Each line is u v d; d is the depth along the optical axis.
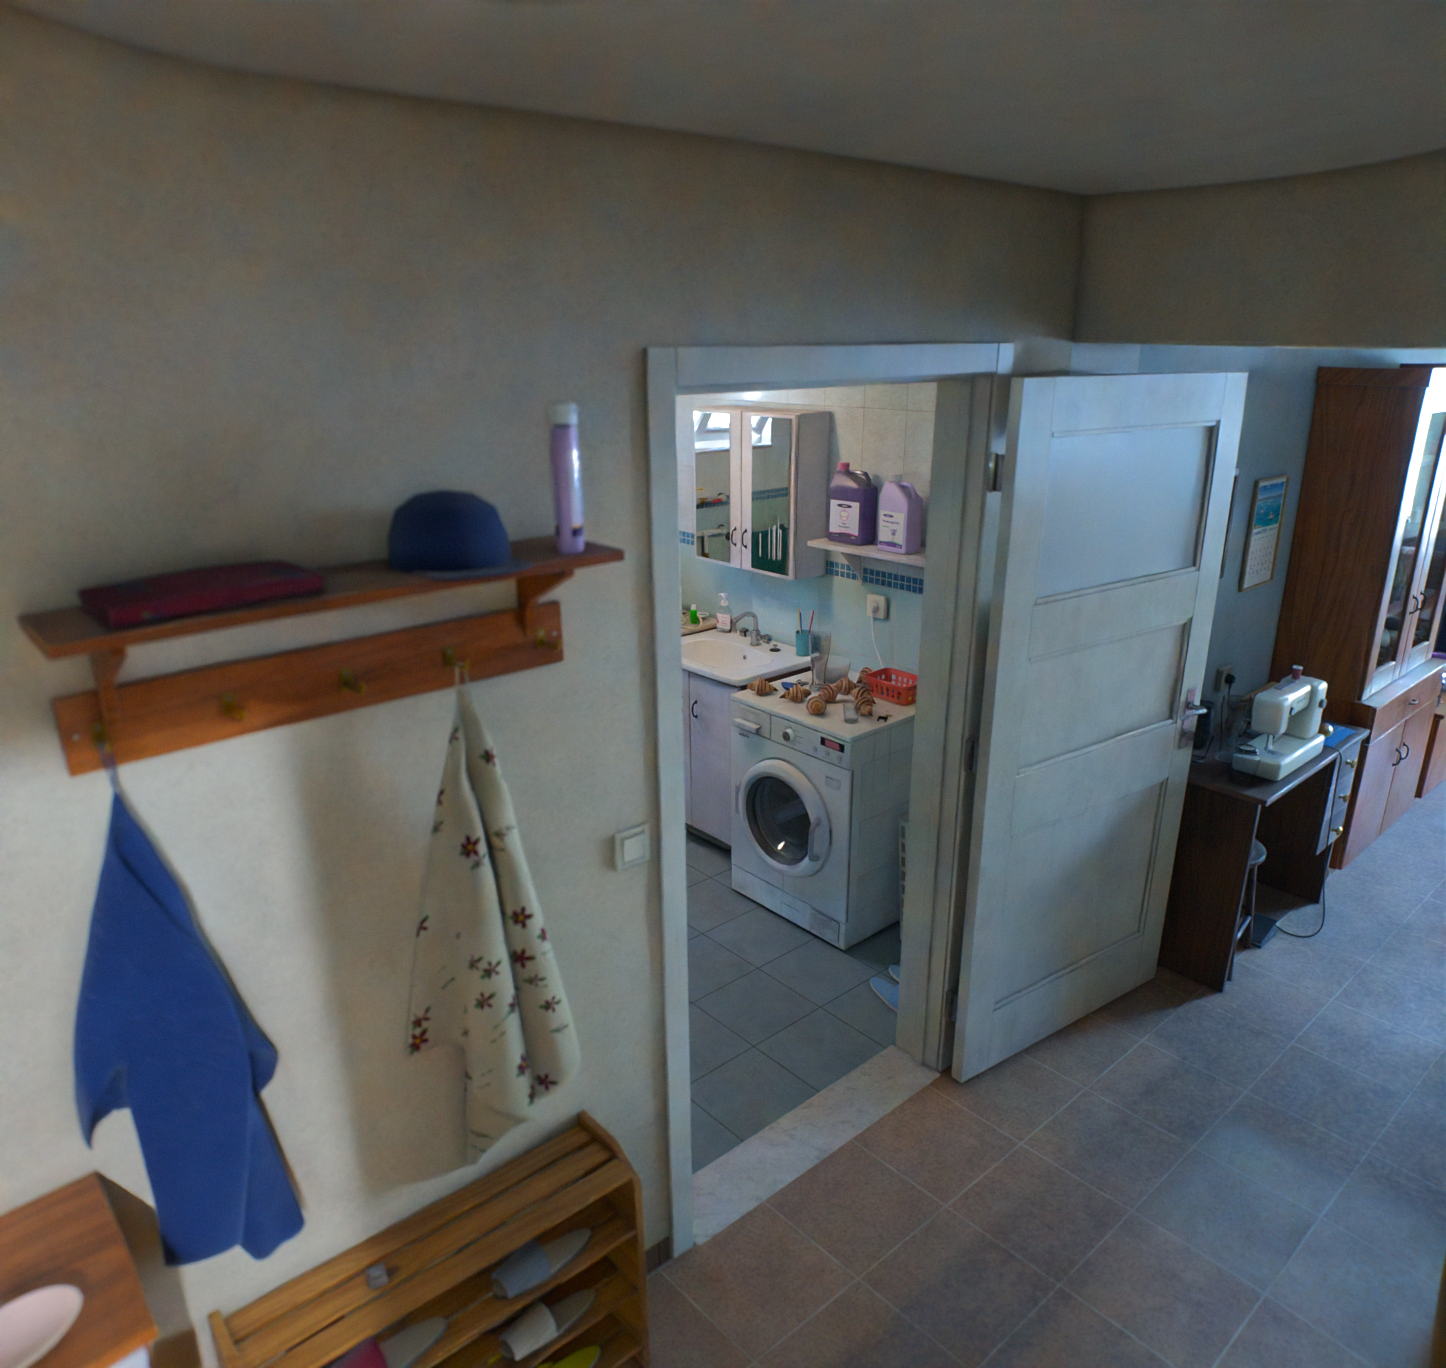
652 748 2.048
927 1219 2.616
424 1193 1.957
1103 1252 2.507
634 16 1.087
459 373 1.589
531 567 1.537
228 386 1.378
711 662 4.573
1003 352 2.443
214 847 1.527
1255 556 3.723
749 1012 3.425
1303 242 2.189
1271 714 3.305
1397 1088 3.040
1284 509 3.769
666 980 2.232
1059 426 2.505
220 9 1.074
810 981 3.585
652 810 2.092
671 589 1.960
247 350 1.382
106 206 1.234
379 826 1.697
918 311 2.231
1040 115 1.589
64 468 1.275
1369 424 3.638
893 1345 2.279
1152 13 1.093
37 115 1.180
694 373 1.867
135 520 1.345
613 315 1.740
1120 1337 2.288
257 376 1.399
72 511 1.294
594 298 1.708
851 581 4.110
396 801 1.706
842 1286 2.430
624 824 2.051
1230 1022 3.351
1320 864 4.001
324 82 1.346
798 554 4.072
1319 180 2.142
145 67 1.229
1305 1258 2.483
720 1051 3.241
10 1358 1.265
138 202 1.254
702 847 4.520
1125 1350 2.258
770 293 1.950
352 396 1.491
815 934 3.835
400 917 1.768
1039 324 2.528
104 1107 1.508
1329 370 3.680
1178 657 3.115
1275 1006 3.426
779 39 1.178
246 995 1.619
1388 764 4.158
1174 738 3.206
